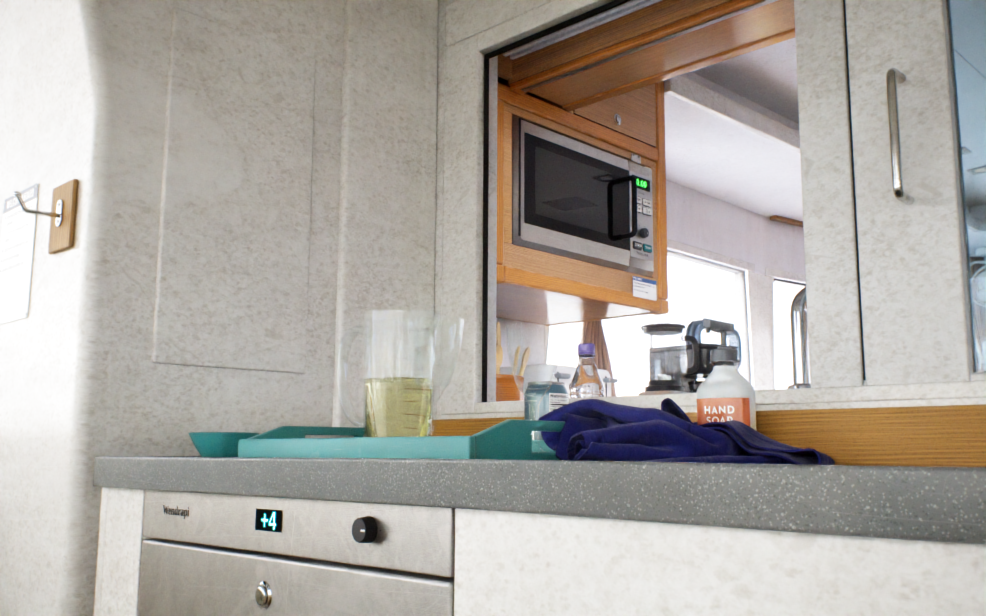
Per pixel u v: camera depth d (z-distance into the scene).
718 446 1.018
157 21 1.413
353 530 0.856
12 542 1.376
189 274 1.399
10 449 1.423
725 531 0.610
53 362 1.343
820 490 0.556
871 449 1.099
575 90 2.031
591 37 1.844
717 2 1.647
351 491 0.866
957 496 0.503
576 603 0.687
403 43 1.754
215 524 1.049
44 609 1.270
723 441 1.026
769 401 1.254
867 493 0.537
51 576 1.265
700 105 2.535
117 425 1.306
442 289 1.739
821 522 0.553
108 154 1.337
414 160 1.743
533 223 1.996
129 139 1.361
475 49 1.749
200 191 1.427
